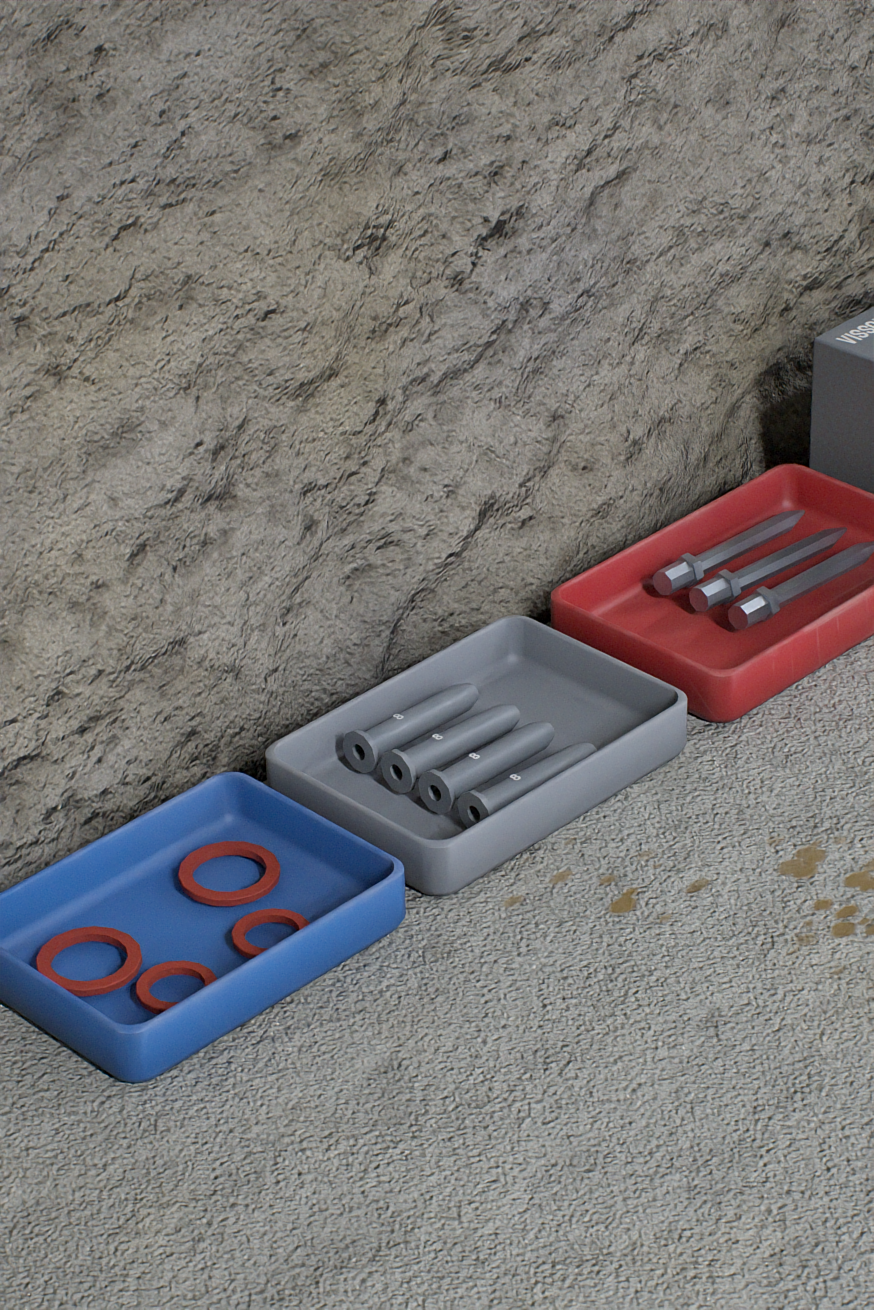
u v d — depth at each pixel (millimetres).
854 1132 661
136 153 693
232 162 713
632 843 752
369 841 741
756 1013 696
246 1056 687
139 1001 697
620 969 710
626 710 794
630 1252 631
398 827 732
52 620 721
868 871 740
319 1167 656
